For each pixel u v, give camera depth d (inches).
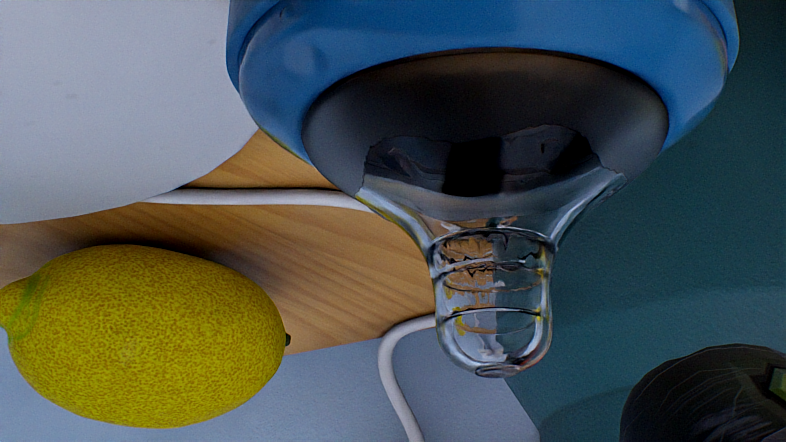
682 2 7.88
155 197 18.46
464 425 24.38
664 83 8.07
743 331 12.27
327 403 26.00
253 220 19.85
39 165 15.49
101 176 16.33
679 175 12.88
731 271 12.36
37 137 14.79
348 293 22.68
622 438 4.20
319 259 21.28
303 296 22.79
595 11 7.61
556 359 13.17
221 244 20.67
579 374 13.00
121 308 18.98
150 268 19.47
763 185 12.68
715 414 3.91
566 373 13.12
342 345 26.34
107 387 19.12
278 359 20.43
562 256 13.27
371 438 25.22
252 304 20.03
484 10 7.53
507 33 7.59
